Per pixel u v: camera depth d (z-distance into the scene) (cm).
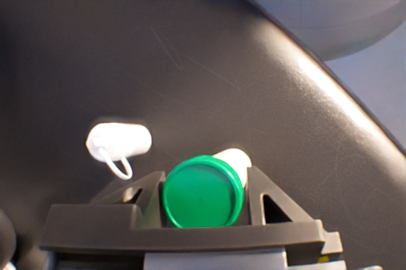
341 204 23.5
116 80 27.0
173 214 13.4
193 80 25.6
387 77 69.0
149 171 26.6
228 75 25.0
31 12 28.9
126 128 22.6
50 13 28.4
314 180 23.9
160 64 26.1
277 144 24.4
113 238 9.6
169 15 25.9
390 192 22.6
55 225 10.1
